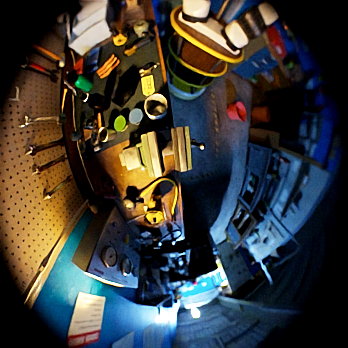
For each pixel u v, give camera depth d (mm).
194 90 658
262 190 1063
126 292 287
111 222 352
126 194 421
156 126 305
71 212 187
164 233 597
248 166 1370
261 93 643
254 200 1241
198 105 966
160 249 867
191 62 282
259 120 862
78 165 272
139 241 620
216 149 1275
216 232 2495
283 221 525
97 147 259
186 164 214
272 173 792
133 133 298
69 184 201
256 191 1181
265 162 868
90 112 211
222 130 1140
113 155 330
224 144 1245
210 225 2185
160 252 823
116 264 257
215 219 2091
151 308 365
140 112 247
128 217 495
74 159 240
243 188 1640
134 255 461
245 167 1477
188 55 246
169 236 624
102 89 178
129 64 150
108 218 342
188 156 210
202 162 1351
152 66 168
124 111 257
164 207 480
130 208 383
